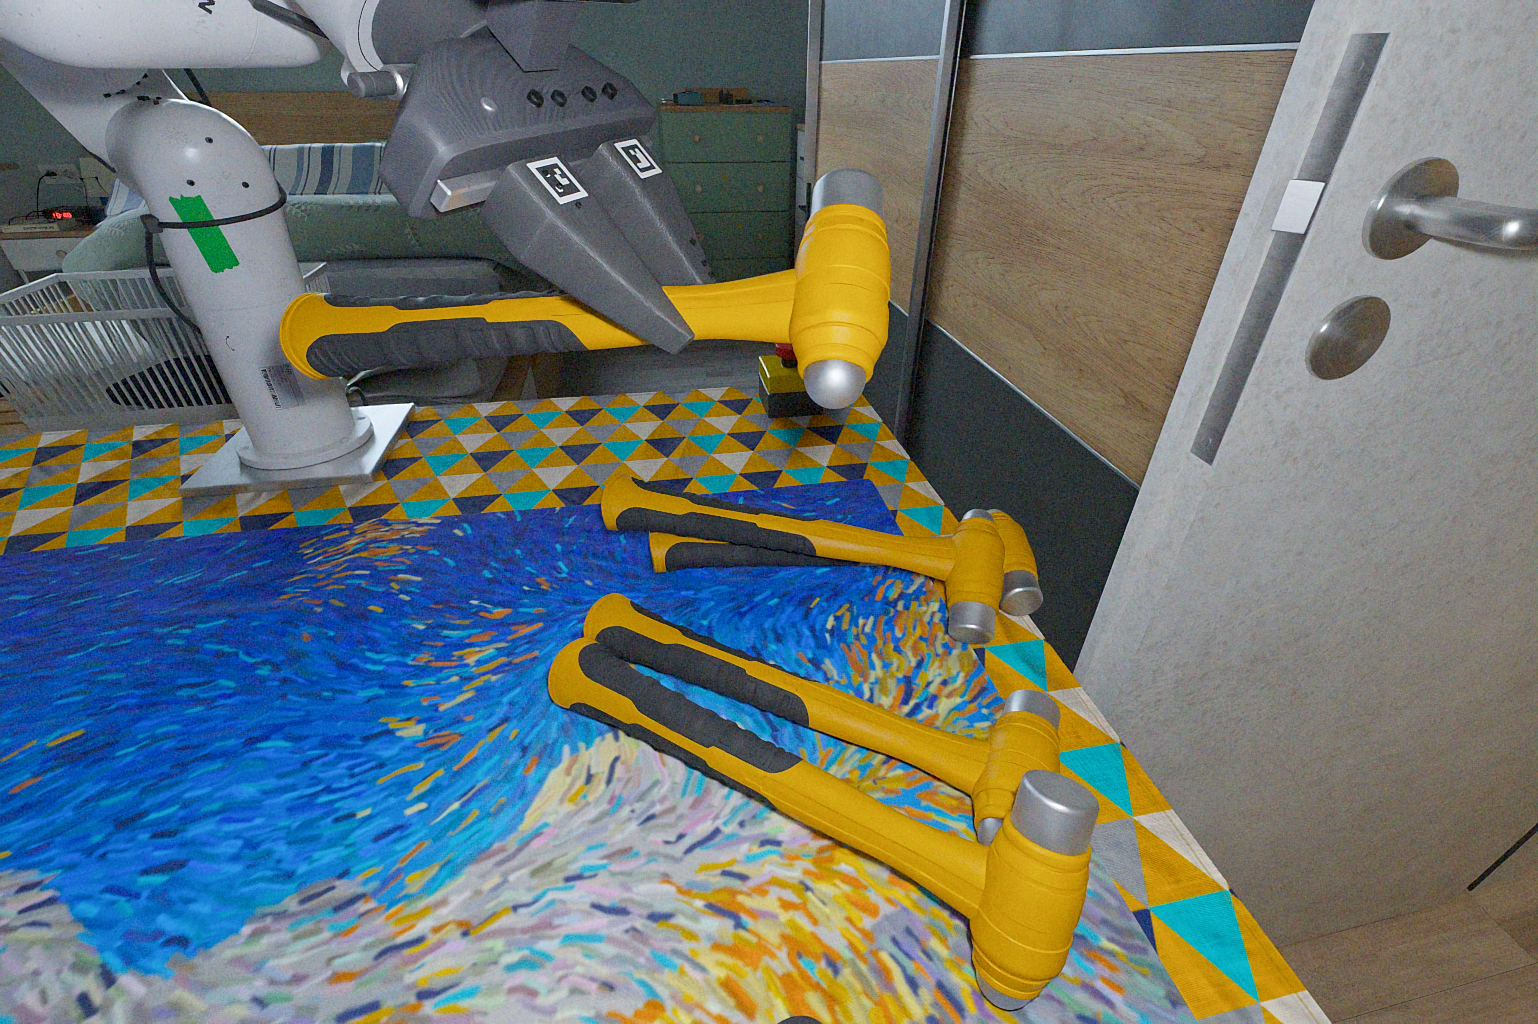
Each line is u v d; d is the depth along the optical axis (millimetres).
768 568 558
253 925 319
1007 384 1225
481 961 308
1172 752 625
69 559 553
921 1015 293
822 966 309
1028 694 397
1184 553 476
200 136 524
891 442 754
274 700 429
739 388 876
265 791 378
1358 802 774
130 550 564
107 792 375
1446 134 341
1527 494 519
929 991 301
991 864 286
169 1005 290
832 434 768
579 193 260
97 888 331
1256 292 394
